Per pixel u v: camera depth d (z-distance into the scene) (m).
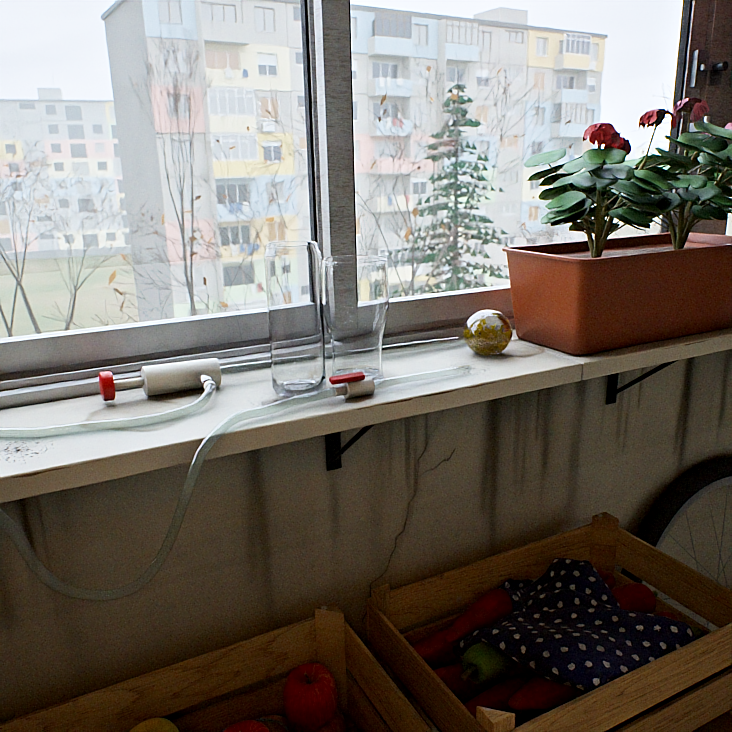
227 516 0.960
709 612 1.076
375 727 0.933
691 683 0.947
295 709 0.896
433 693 0.885
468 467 1.150
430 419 1.087
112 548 0.892
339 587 1.083
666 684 0.918
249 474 0.960
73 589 0.881
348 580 1.088
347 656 0.989
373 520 1.082
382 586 1.037
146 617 0.939
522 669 1.044
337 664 1.005
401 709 0.847
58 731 0.849
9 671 0.868
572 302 0.926
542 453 1.225
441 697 0.867
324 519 1.038
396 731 0.871
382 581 1.122
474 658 0.953
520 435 1.189
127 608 0.922
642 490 1.387
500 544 1.231
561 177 1.031
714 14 1.171
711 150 0.948
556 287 0.946
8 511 0.820
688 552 1.518
